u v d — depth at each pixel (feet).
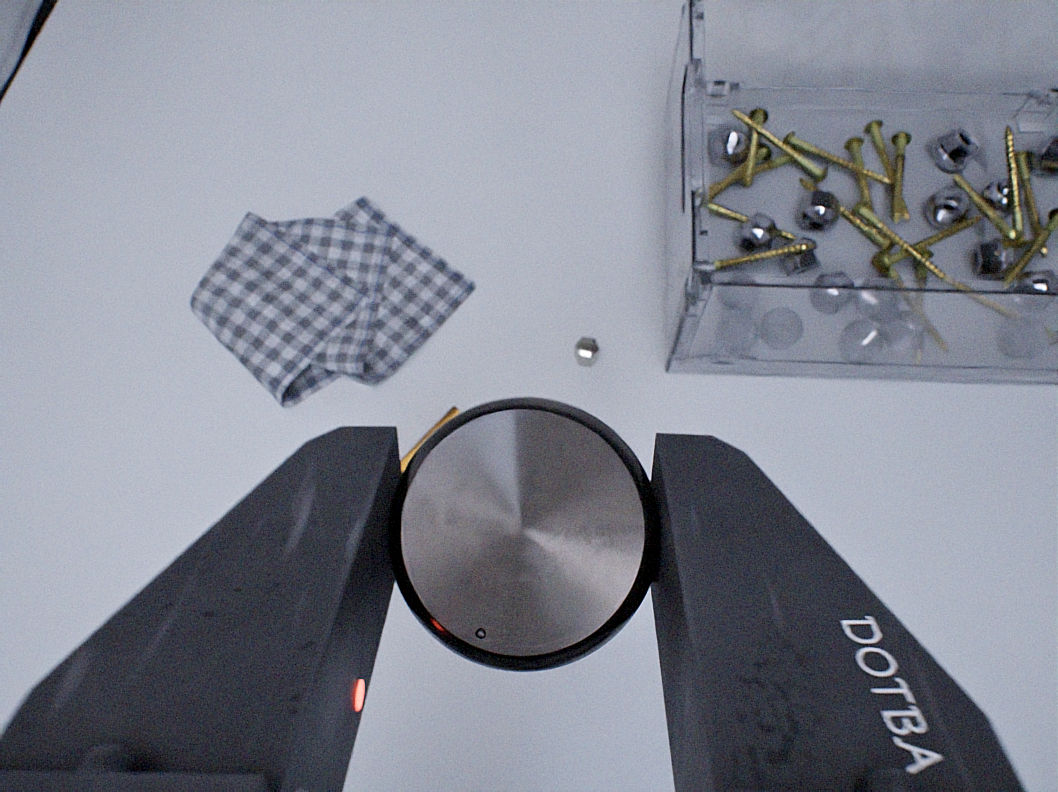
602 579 0.422
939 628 1.388
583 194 1.684
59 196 1.725
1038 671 1.361
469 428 0.440
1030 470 1.470
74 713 0.301
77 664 0.321
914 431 1.500
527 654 0.416
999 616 1.391
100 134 1.772
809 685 0.316
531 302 1.609
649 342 1.574
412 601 0.425
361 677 0.392
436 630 0.421
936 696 0.313
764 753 0.290
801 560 0.376
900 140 1.655
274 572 0.365
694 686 0.321
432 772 1.342
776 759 0.288
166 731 0.295
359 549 0.383
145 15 1.875
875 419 1.510
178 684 0.313
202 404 1.563
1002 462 1.476
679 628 0.362
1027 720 1.337
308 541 0.382
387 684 1.389
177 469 1.523
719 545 0.384
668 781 1.326
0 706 1.397
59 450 1.542
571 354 1.571
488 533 0.429
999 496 1.457
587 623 0.418
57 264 1.672
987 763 0.289
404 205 1.689
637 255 1.635
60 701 0.306
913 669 0.324
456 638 0.419
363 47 1.824
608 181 1.692
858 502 1.462
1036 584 1.406
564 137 1.730
